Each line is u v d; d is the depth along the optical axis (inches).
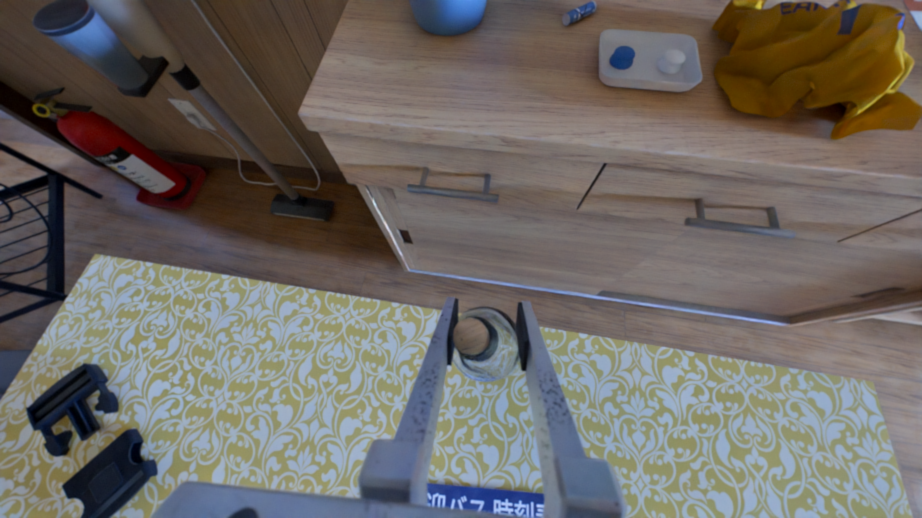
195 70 34.20
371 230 47.34
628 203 19.10
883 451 11.24
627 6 18.05
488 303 42.77
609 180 17.45
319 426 12.00
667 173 16.25
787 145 14.22
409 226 29.04
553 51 16.87
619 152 14.71
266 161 38.70
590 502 2.68
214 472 11.54
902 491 10.81
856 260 23.91
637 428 11.70
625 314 41.74
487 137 15.15
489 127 15.07
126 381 12.79
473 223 26.52
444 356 4.85
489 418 11.94
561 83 16.00
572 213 22.73
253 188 50.70
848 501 10.75
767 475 11.07
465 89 16.02
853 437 11.42
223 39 30.16
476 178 19.20
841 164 13.78
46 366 13.10
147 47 24.61
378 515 2.39
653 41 16.43
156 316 13.75
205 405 12.38
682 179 16.48
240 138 34.61
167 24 29.66
